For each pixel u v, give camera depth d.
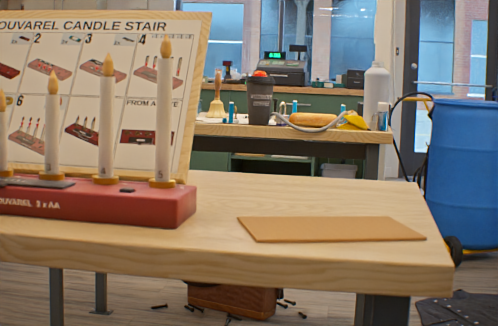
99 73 1.344
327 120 2.501
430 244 0.859
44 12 1.425
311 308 3.411
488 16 7.544
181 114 1.286
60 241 0.837
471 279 3.923
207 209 1.036
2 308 3.210
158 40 1.359
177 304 3.411
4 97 1.011
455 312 3.331
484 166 4.178
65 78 1.349
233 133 2.521
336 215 1.022
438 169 4.334
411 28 7.694
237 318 3.221
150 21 1.381
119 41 1.370
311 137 2.479
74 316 3.172
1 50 1.398
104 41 1.374
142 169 1.250
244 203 1.091
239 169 5.910
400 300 0.809
